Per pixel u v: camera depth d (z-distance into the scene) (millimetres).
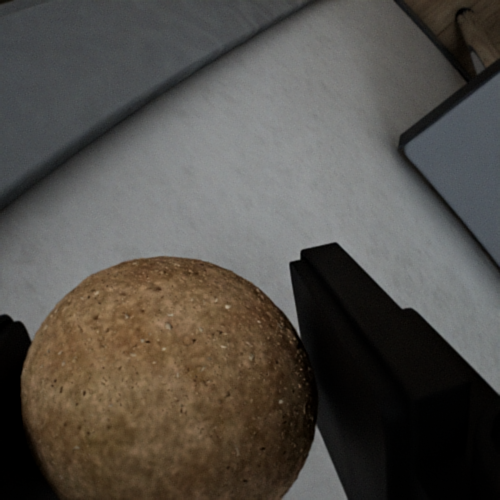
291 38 343
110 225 150
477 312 308
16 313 116
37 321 119
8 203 127
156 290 54
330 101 323
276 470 52
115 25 186
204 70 237
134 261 63
